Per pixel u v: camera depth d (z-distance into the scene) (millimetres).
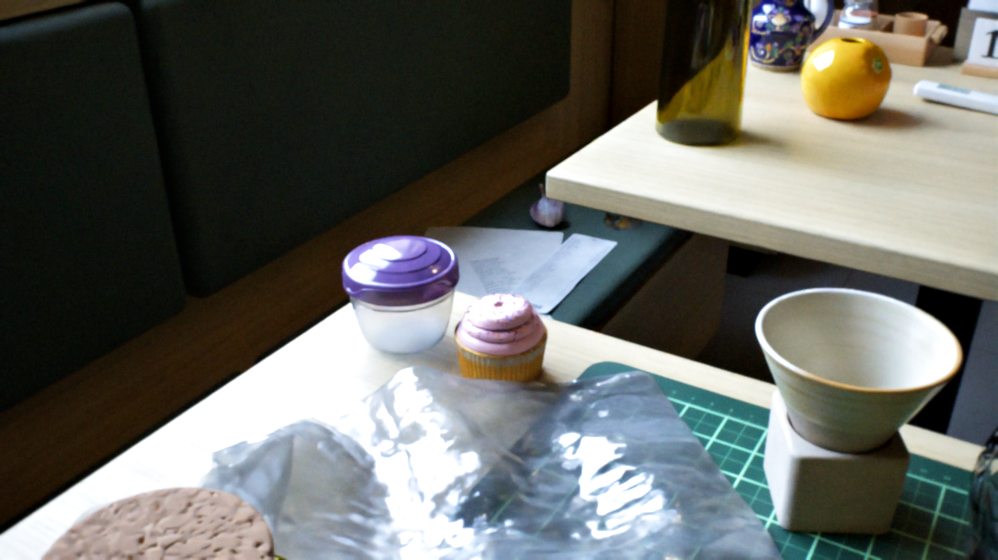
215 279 1158
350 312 698
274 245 1236
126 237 1026
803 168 947
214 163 1110
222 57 1080
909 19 1313
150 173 1033
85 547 108
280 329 1325
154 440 563
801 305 497
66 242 961
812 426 459
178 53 1025
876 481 464
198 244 1122
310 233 1293
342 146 1306
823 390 429
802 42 1234
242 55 1106
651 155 983
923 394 422
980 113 1102
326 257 1440
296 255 1378
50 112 909
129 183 1012
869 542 477
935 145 1005
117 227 1012
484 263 1365
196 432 570
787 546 476
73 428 1105
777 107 1124
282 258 1353
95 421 1131
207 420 581
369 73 1318
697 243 1659
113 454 985
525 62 1689
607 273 1338
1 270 905
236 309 1297
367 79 1317
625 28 2148
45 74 895
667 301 1591
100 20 934
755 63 1270
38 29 882
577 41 2032
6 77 861
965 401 1805
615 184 913
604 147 1005
